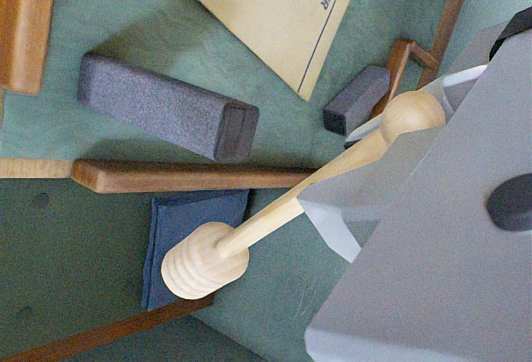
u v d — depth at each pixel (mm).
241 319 996
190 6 289
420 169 54
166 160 323
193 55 307
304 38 398
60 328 649
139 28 265
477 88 63
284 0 356
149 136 302
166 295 776
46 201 554
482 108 58
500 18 707
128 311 755
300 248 910
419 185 51
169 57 291
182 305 928
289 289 933
